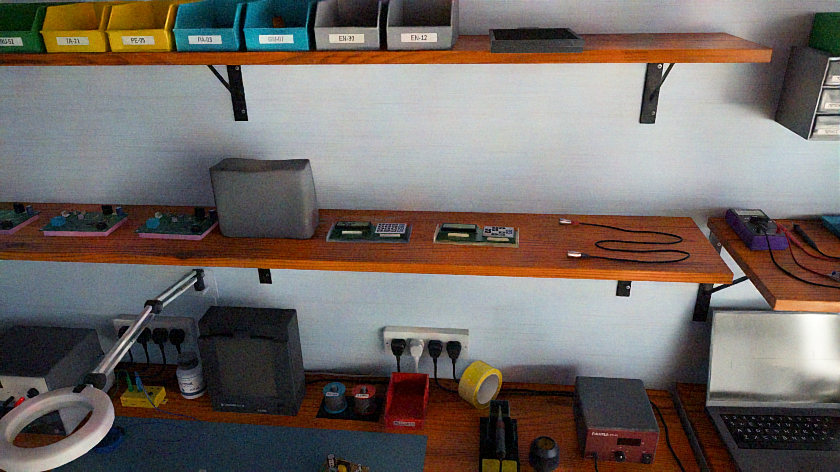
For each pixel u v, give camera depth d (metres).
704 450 1.280
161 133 1.352
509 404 1.454
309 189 1.371
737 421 1.326
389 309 1.485
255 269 1.478
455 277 1.427
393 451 1.321
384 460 1.298
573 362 1.492
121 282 1.539
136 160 1.388
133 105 1.331
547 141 1.264
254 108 1.304
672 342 1.437
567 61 0.983
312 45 1.057
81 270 1.537
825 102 1.054
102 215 1.337
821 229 1.226
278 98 1.288
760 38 1.136
